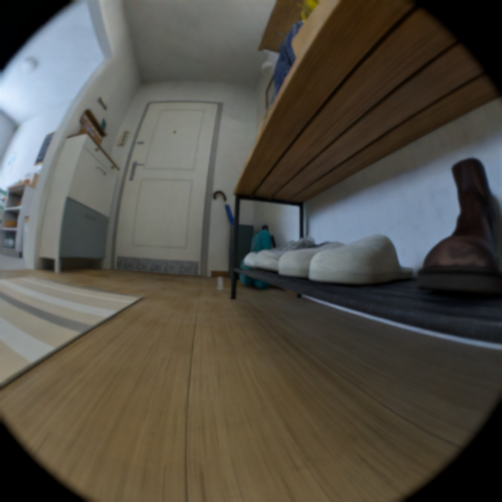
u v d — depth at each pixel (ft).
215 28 3.370
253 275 1.467
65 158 2.711
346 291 0.613
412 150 0.950
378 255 0.715
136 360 0.689
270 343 1.072
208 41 3.996
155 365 0.689
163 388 0.533
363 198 1.618
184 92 6.057
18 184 3.151
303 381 0.636
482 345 0.299
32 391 0.175
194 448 0.276
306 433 0.336
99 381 0.442
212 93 6.293
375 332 1.071
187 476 0.173
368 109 0.795
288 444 0.301
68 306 1.073
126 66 3.825
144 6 1.564
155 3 1.597
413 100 0.529
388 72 0.440
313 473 0.178
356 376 0.601
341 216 1.985
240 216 6.164
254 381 0.656
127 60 3.644
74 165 2.784
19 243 3.429
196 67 5.360
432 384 0.332
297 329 1.322
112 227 5.298
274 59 4.139
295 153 1.465
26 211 3.703
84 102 2.755
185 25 3.026
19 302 0.687
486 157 0.303
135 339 0.912
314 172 1.774
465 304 0.182
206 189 5.965
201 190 5.885
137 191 5.461
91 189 3.695
